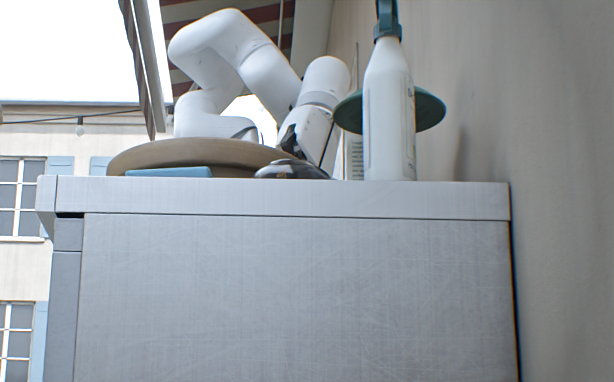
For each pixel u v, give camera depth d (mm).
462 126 1459
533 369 1077
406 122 1260
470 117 1407
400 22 2104
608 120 865
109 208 1203
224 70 2168
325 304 1153
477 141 1360
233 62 2086
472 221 1171
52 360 1156
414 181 1189
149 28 4049
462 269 1155
